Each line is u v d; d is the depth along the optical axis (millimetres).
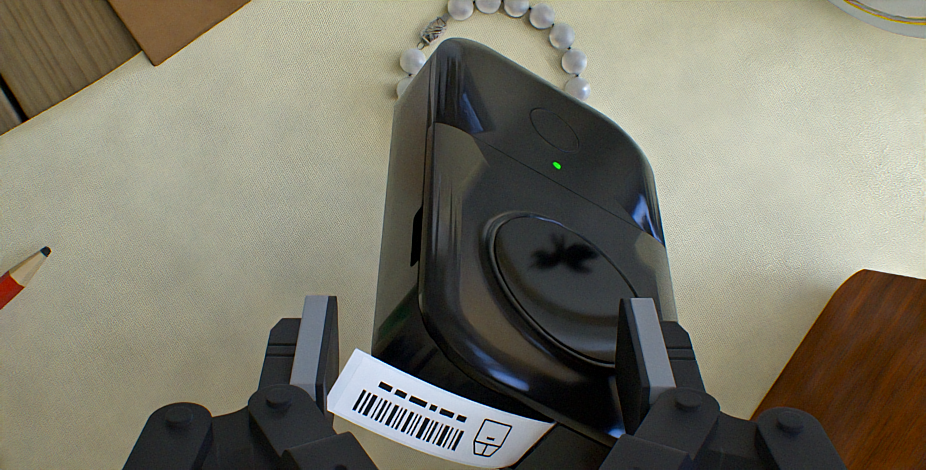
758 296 498
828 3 495
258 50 483
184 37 478
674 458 234
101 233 483
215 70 483
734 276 497
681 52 493
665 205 495
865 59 497
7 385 483
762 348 499
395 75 487
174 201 484
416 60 478
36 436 484
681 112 494
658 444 239
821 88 497
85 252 483
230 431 257
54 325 483
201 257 485
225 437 255
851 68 497
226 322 487
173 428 249
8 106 480
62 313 483
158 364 486
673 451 236
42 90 480
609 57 491
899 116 499
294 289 488
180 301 486
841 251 499
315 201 487
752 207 497
